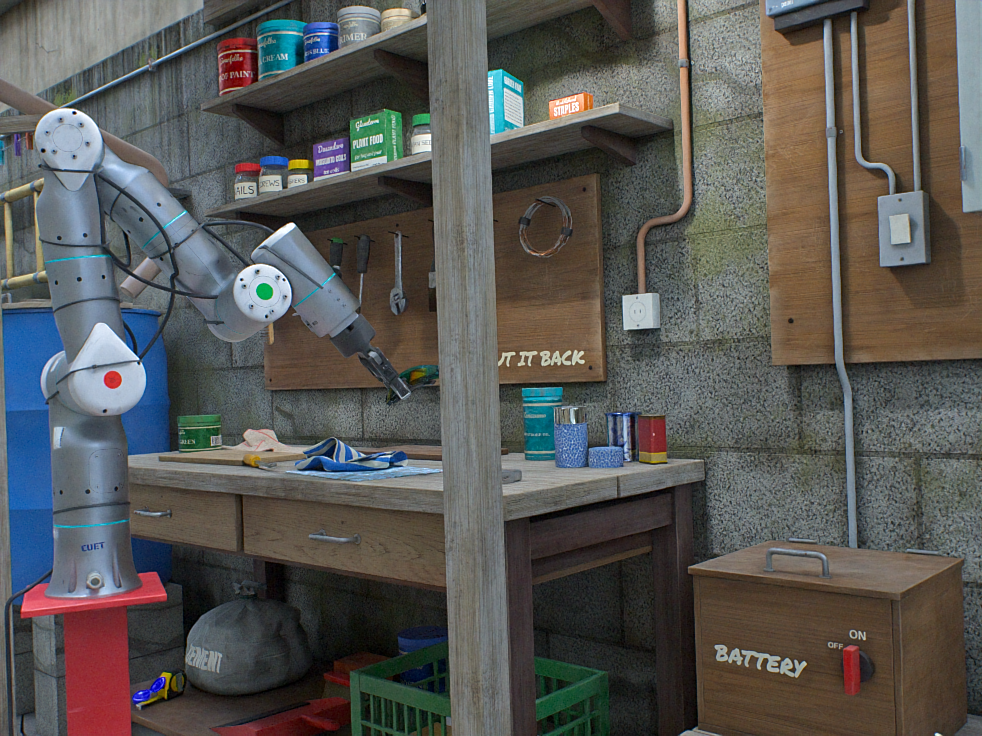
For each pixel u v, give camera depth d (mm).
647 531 1900
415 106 2429
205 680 2430
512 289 2202
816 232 1704
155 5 3552
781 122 1743
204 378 3114
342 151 2467
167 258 1682
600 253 2046
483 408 1305
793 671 1441
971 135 1425
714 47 1869
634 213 2000
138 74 3350
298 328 2742
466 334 1289
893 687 1344
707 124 1883
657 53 1954
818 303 1705
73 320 1581
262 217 2735
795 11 1689
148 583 1727
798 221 1726
